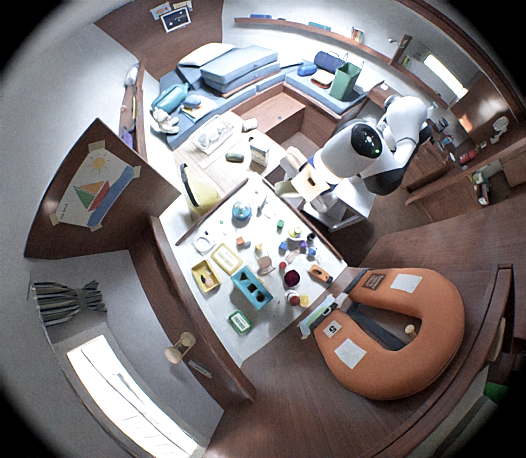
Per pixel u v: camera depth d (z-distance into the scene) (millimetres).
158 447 557
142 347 376
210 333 479
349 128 224
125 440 106
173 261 527
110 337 300
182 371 435
